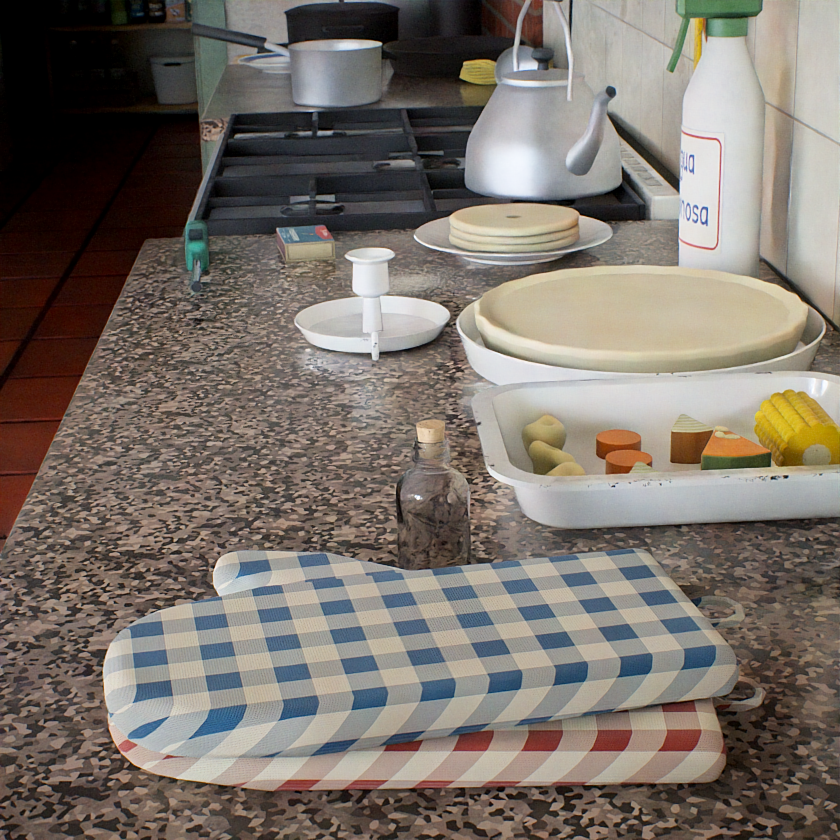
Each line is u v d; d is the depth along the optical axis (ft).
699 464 3.526
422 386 4.118
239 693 2.313
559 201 6.236
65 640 2.832
